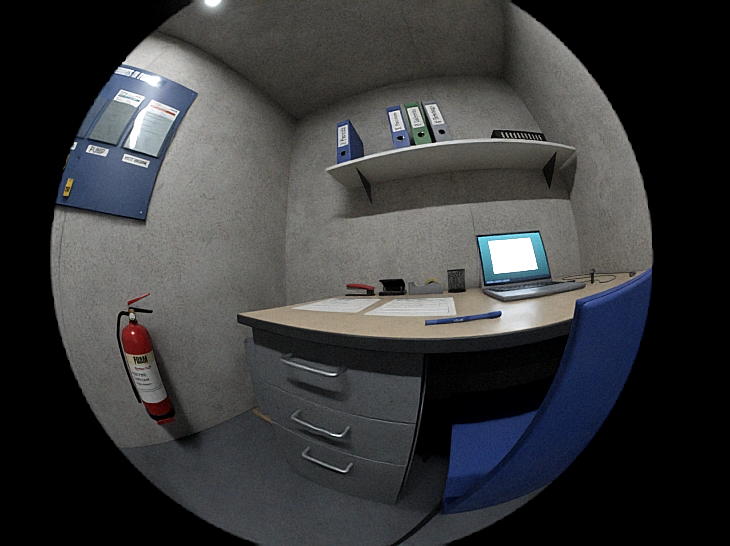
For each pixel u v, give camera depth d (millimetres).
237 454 383
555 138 450
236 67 659
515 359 577
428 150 695
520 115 624
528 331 163
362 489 239
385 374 271
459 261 822
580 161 310
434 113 661
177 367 483
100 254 215
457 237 833
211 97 612
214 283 772
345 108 1194
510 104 647
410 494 235
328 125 1243
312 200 1223
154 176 437
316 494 260
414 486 274
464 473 122
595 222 310
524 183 666
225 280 835
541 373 515
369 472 246
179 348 526
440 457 403
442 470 322
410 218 942
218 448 369
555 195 565
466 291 686
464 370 689
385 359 274
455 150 665
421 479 304
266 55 646
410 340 235
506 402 276
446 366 732
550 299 256
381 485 224
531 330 160
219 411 590
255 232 1049
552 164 482
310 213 1220
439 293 713
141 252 421
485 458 136
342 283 1079
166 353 455
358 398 285
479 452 161
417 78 939
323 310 494
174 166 536
